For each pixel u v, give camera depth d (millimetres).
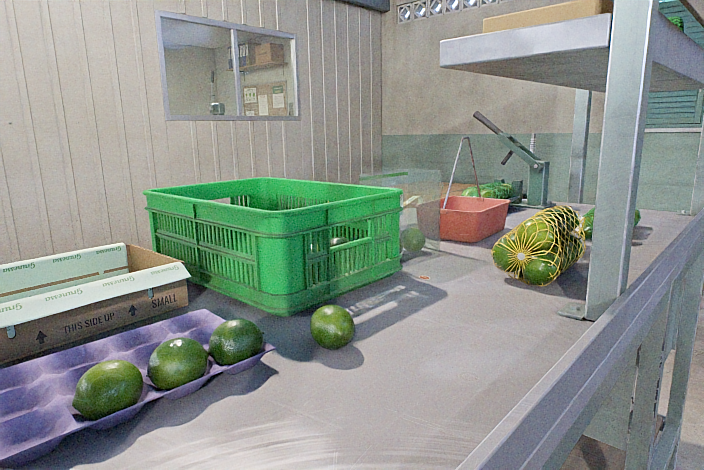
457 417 422
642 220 1265
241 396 463
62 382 464
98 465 370
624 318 574
